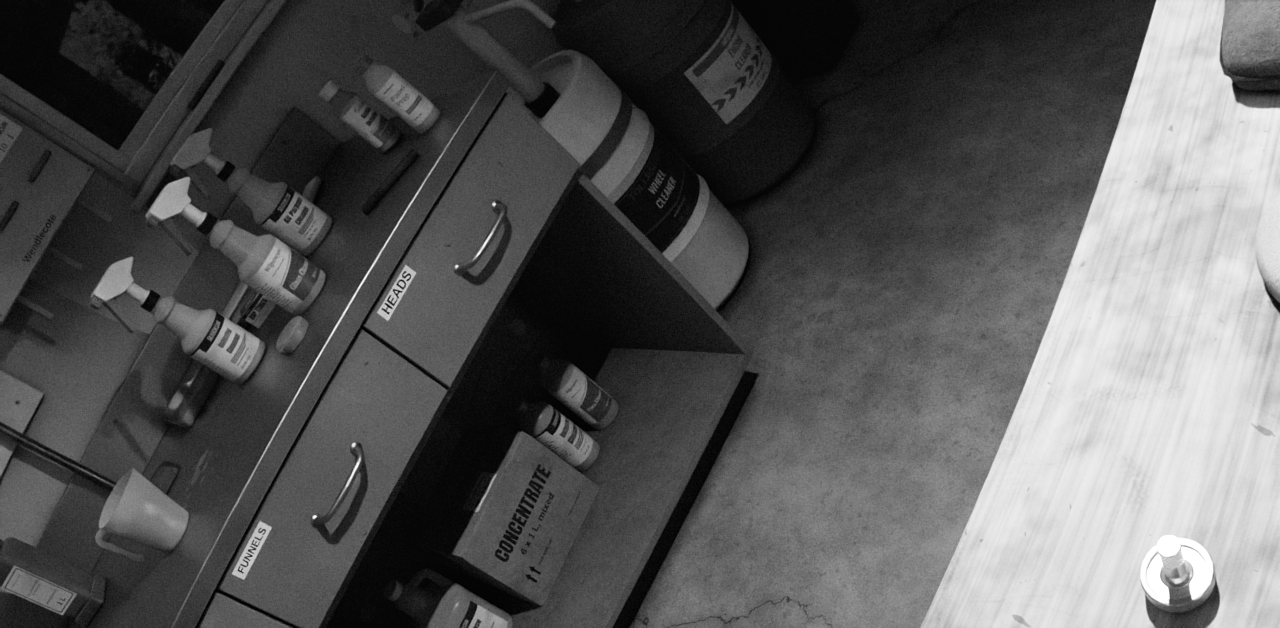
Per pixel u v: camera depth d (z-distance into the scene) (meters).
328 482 1.347
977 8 1.812
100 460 1.719
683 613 1.785
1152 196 0.420
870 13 2.106
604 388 2.094
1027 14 1.685
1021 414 0.442
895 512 1.510
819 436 1.704
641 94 1.911
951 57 1.819
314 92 1.744
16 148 1.362
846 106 2.029
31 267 1.442
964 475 1.433
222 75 1.600
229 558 1.282
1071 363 0.429
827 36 2.067
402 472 1.413
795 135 2.001
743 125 1.941
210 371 1.619
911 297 1.659
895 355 1.638
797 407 1.775
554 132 1.673
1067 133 1.503
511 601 2.022
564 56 1.755
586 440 1.975
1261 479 0.335
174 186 1.251
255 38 1.609
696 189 1.897
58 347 1.622
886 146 1.871
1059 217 1.458
